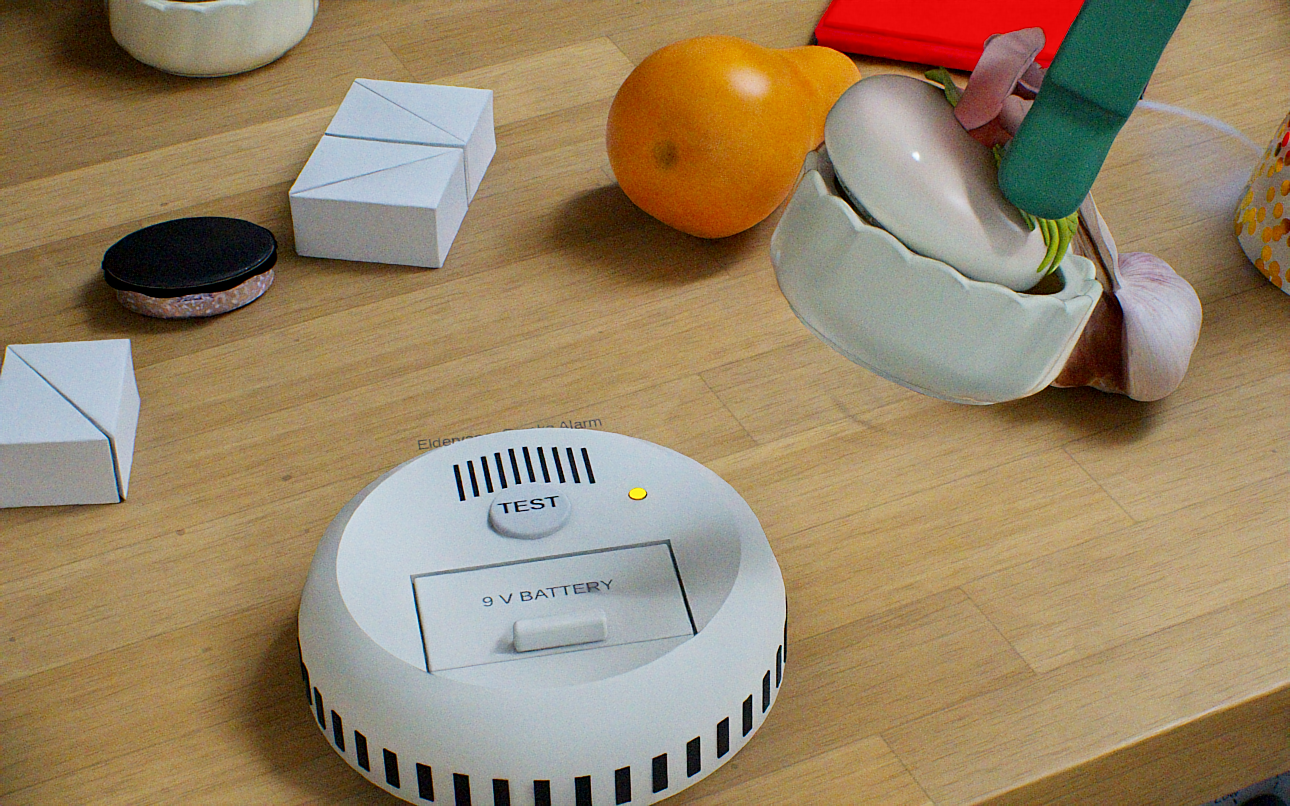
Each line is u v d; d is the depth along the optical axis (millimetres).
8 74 1006
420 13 1040
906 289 628
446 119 928
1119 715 724
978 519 790
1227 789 747
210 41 983
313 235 900
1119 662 740
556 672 681
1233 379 844
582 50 1015
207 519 795
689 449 819
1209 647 745
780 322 872
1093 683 734
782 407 835
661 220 901
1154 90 986
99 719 728
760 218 894
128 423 818
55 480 796
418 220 889
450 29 1029
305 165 906
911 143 636
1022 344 637
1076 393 839
